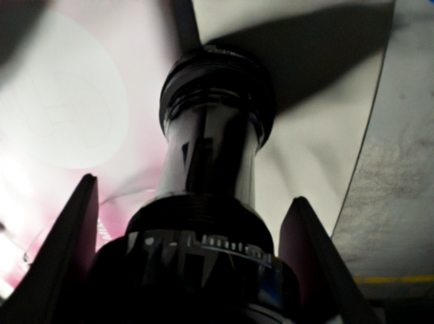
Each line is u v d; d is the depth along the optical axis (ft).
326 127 0.434
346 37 0.346
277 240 0.618
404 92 3.189
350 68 0.371
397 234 4.782
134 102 0.449
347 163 0.469
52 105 0.472
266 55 0.379
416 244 4.908
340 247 5.171
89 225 0.202
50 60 0.417
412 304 6.476
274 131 0.451
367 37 0.340
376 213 4.513
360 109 0.406
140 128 0.479
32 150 0.548
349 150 0.453
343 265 0.193
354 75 0.376
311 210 0.230
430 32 2.678
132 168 0.538
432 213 4.359
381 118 3.462
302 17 0.340
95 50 0.400
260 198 0.545
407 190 4.125
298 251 0.224
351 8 0.321
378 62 0.358
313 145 0.457
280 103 0.420
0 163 0.590
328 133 0.440
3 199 0.676
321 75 0.384
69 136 0.511
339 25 0.338
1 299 1.375
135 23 0.370
